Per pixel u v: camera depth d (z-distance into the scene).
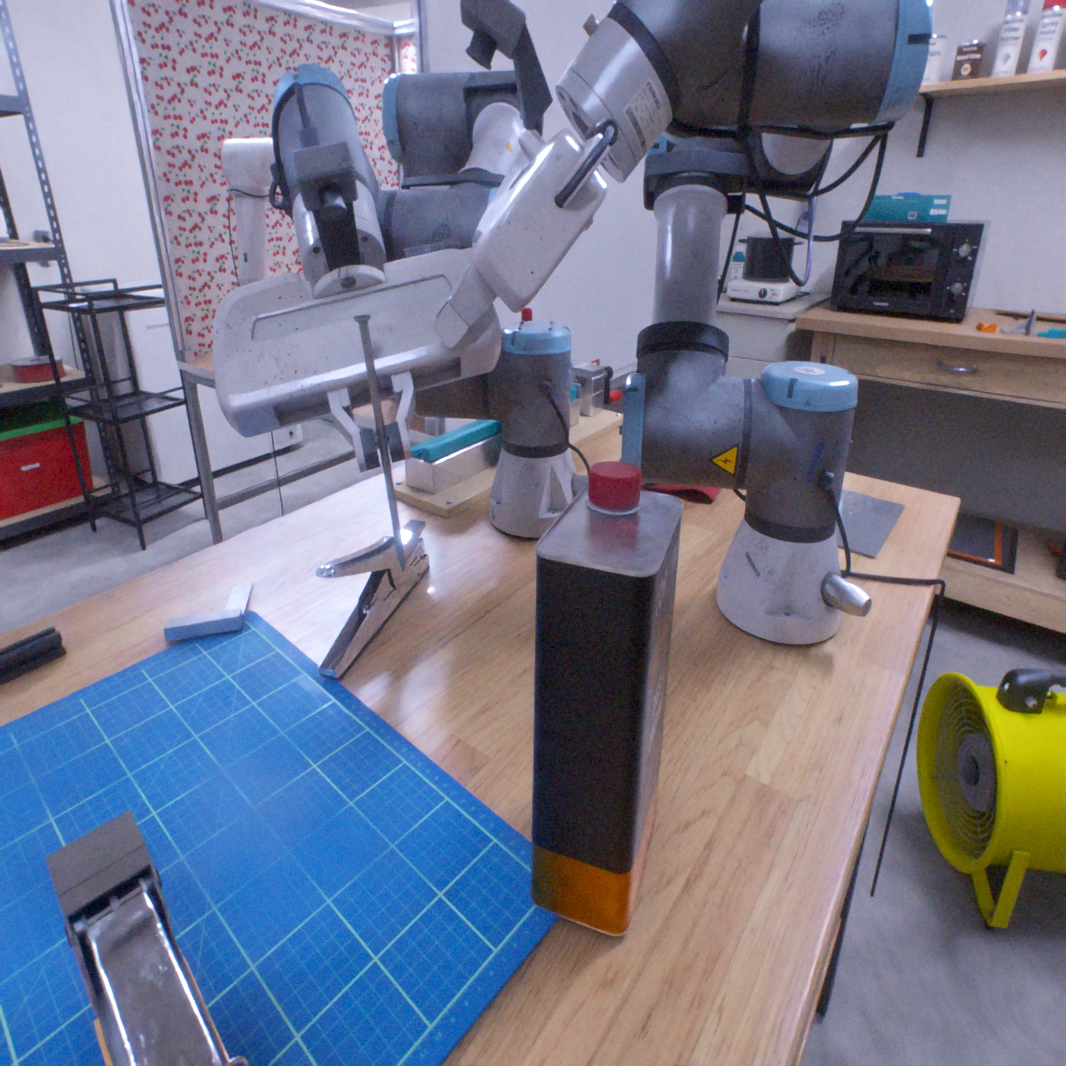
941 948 1.378
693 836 0.447
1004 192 2.377
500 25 0.361
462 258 0.477
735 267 2.932
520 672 0.601
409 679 0.592
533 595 0.715
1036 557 2.334
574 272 2.047
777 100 0.438
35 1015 0.347
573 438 1.123
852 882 1.144
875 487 0.974
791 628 0.626
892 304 2.274
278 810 0.461
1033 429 2.506
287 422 0.457
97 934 0.294
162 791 0.475
